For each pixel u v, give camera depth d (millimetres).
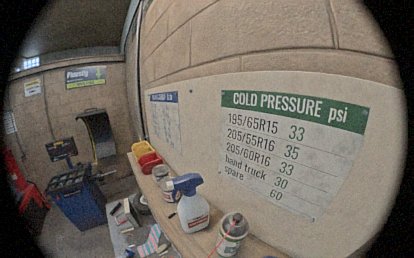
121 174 2141
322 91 123
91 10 1096
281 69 180
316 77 124
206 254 235
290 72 155
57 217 749
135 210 743
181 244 265
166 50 485
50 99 913
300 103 154
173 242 269
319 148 140
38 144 813
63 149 876
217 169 355
